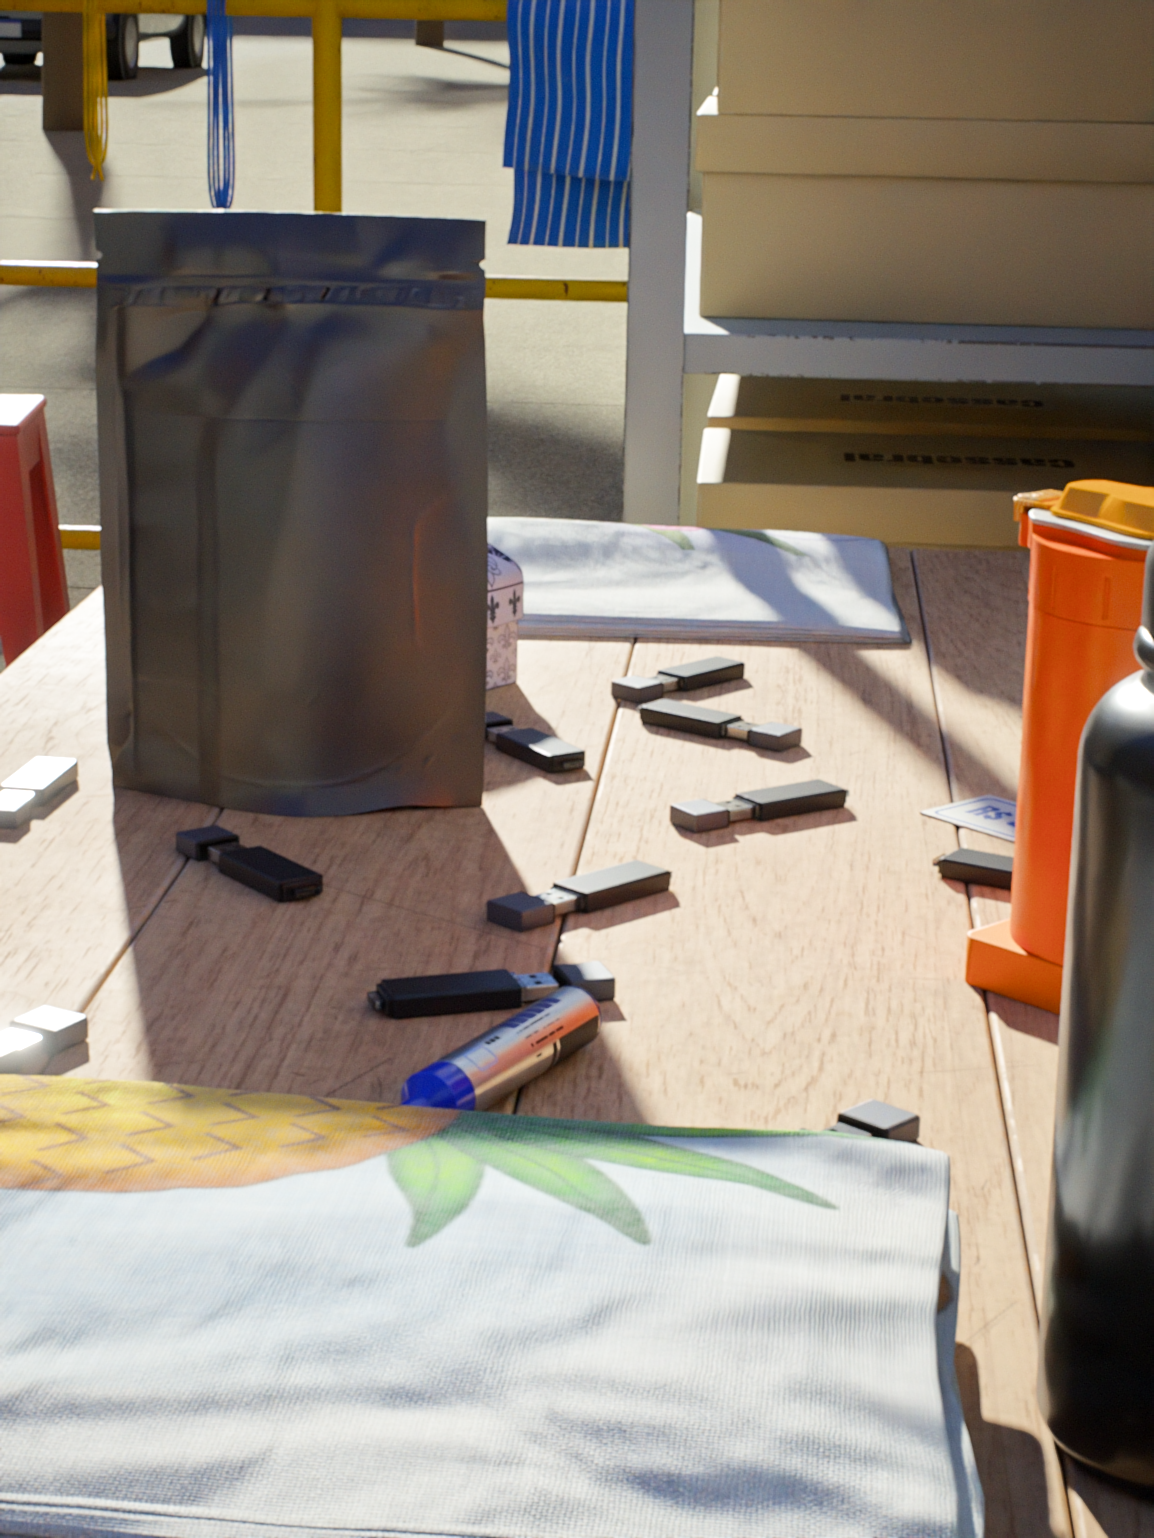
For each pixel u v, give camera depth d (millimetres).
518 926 989
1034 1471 644
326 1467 548
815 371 1761
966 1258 749
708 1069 872
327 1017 908
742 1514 537
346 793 1119
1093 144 1784
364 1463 549
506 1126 710
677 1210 662
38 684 1308
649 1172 683
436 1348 593
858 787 1171
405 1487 542
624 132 4568
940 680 1348
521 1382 579
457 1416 567
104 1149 688
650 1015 915
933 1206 674
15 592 4154
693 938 988
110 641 1134
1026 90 1780
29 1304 611
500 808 1133
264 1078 858
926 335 1769
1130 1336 621
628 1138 705
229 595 1105
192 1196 664
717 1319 608
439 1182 674
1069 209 1800
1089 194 1796
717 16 2577
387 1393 574
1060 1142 638
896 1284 635
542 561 1534
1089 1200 626
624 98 4556
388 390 1091
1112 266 1807
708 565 1533
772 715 1280
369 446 1094
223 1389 574
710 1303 616
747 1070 872
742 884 1046
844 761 1209
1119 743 604
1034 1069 877
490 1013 914
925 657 1393
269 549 1098
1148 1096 606
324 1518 532
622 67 4549
